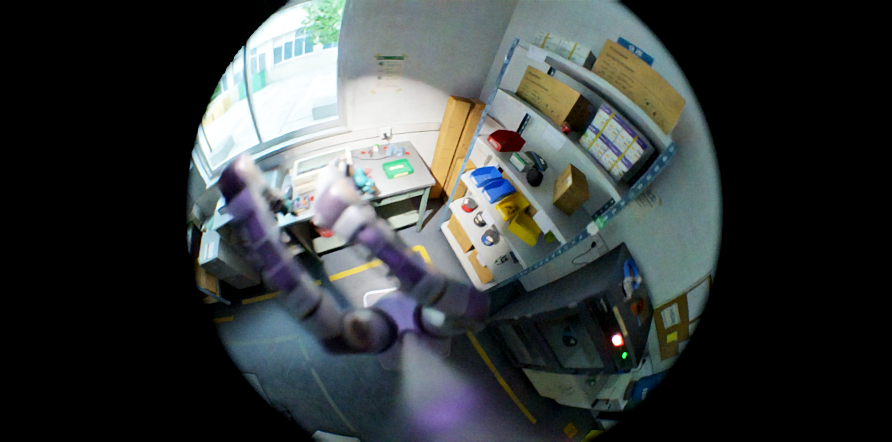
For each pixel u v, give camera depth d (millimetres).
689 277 265
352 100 913
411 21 637
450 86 1254
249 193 177
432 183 1292
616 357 388
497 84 760
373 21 529
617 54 250
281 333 780
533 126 1141
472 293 482
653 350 364
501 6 657
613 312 457
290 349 734
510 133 1071
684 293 273
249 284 802
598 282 609
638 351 305
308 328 254
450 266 1760
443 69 1085
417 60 932
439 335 527
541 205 811
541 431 619
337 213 340
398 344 508
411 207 1836
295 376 573
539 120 659
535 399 972
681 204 356
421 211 1576
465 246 1691
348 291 1317
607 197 820
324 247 1309
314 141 986
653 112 255
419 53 888
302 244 1013
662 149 306
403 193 1246
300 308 237
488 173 1387
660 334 362
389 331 494
